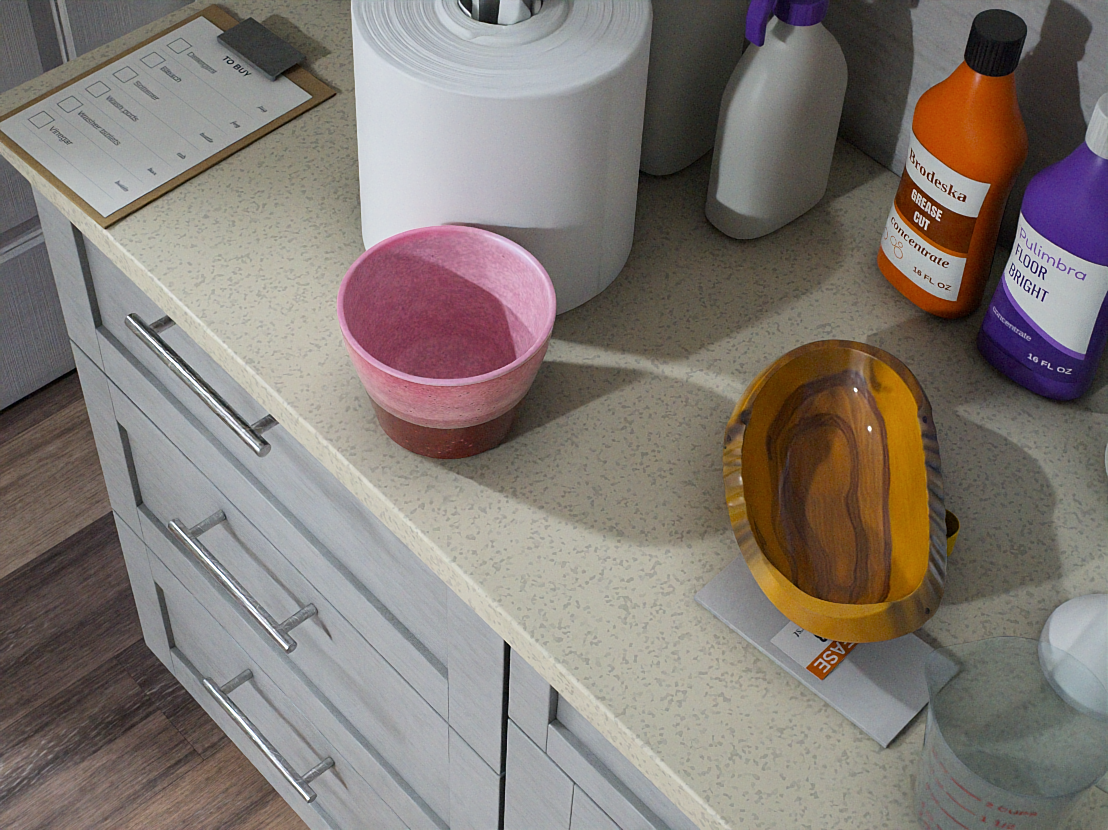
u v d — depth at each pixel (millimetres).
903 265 1275
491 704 1290
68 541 2230
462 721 1354
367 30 1151
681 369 1245
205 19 1470
